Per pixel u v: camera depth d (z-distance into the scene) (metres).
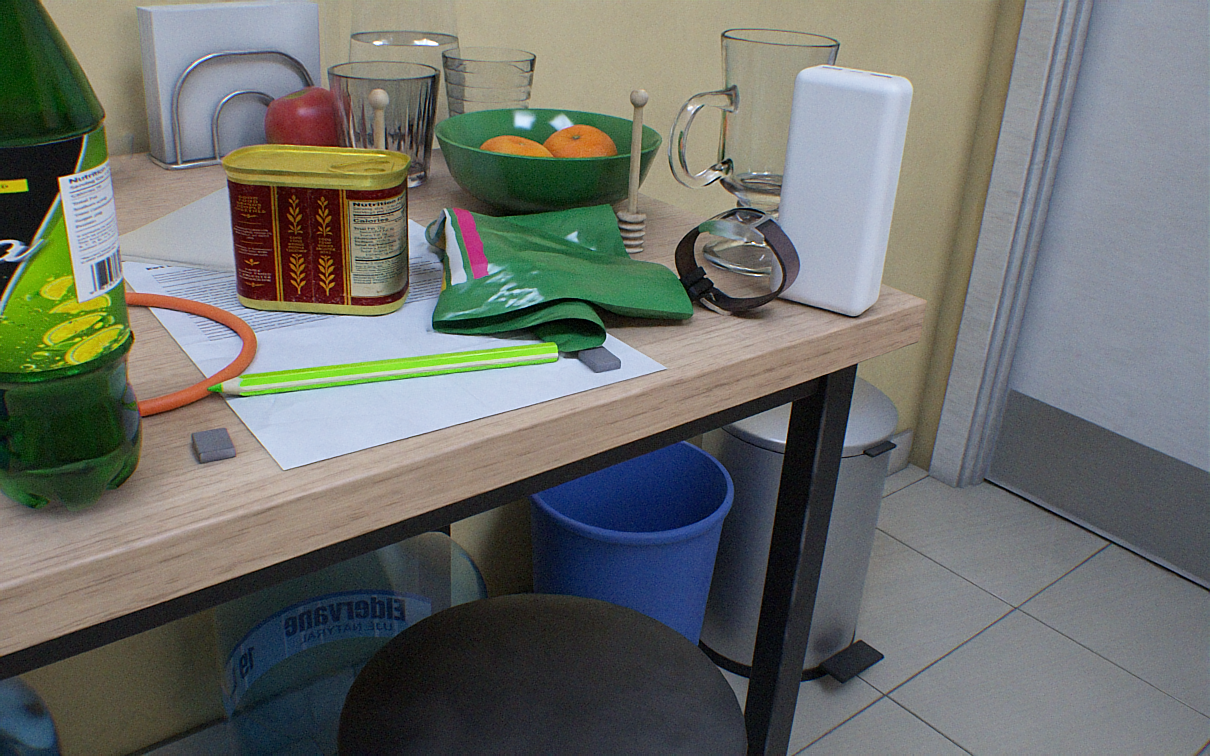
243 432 0.474
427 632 0.804
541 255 0.610
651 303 0.605
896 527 1.827
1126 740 1.372
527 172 0.723
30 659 0.421
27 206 0.346
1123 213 1.661
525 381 0.537
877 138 0.594
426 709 0.727
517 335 0.590
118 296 0.388
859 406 1.349
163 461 0.447
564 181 0.728
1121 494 1.770
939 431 1.954
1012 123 1.700
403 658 0.774
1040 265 1.796
